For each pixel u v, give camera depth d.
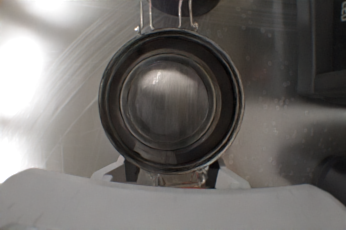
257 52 0.195
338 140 0.214
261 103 0.199
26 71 0.173
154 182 0.122
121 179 0.128
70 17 0.175
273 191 0.092
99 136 0.185
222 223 0.073
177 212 0.079
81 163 0.184
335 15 0.154
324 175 0.190
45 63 0.175
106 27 0.179
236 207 0.082
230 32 0.192
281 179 0.207
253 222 0.072
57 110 0.179
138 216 0.075
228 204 0.084
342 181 0.165
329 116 0.210
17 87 0.173
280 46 0.198
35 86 0.175
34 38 0.172
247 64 0.195
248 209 0.080
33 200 0.072
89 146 0.184
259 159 0.202
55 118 0.179
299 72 0.182
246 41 0.194
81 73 0.180
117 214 0.074
